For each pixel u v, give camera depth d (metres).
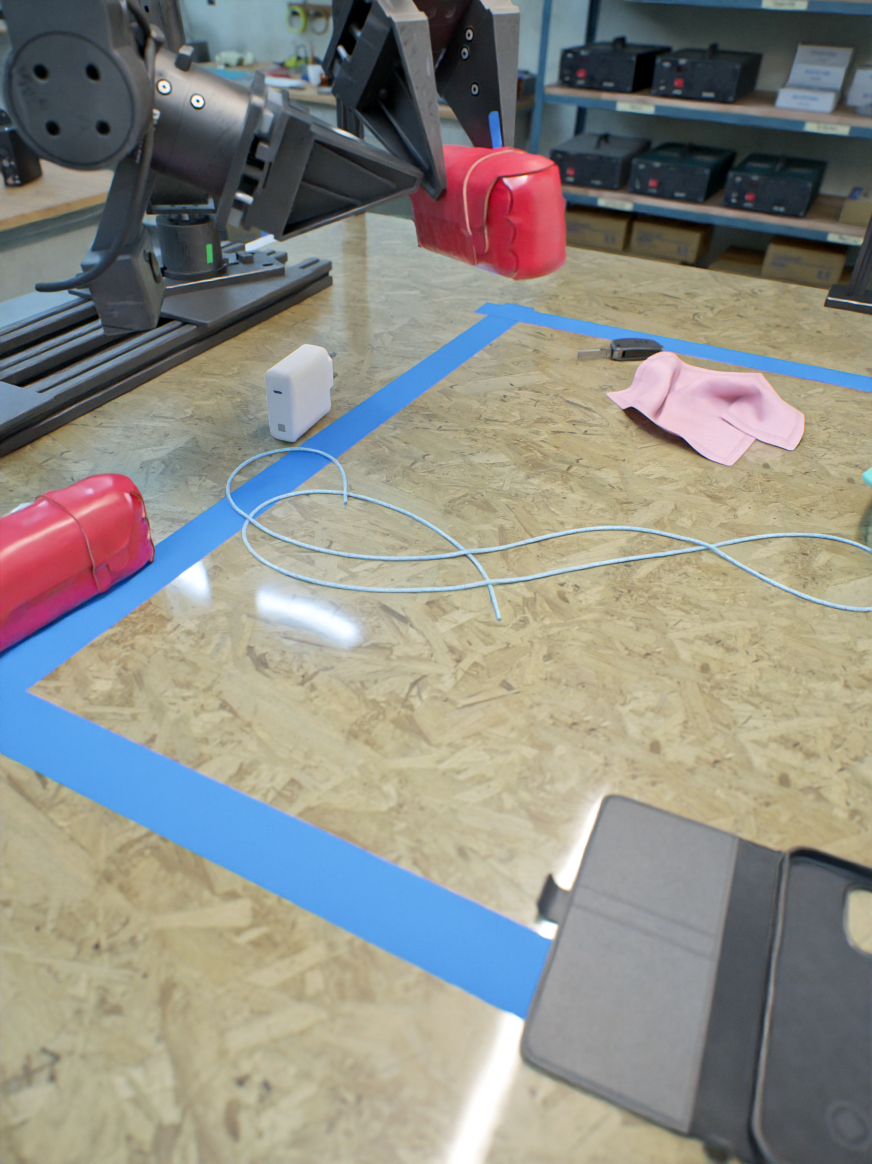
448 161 0.526
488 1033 0.334
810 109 2.518
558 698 0.482
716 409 0.780
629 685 0.492
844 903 0.379
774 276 2.804
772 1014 0.339
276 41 3.580
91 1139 0.301
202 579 0.561
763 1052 0.320
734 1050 0.329
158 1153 0.298
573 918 0.370
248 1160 0.297
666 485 0.675
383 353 0.872
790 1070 0.322
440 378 0.826
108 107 0.393
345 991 0.345
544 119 3.233
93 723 0.457
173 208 0.868
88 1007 0.337
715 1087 0.319
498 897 0.381
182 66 0.459
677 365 0.819
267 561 0.579
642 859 0.396
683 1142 0.305
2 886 0.379
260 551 0.588
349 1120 0.308
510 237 0.488
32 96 0.385
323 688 0.483
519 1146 0.303
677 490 0.669
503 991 0.347
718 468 0.700
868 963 0.357
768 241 3.088
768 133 2.909
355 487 0.660
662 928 0.368
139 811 0.412
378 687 0.485
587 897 0.379
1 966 0.350
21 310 3.272
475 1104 0.313
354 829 0.408
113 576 0.541
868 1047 0.330
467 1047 0.329
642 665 0.506
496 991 0.347
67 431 0.719
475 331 0.927
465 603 0.548
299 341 0.891
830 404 0.804
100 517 0.516
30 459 0.680
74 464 0.676
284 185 0.491
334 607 0.542
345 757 0.443
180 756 0.441
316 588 0.557
